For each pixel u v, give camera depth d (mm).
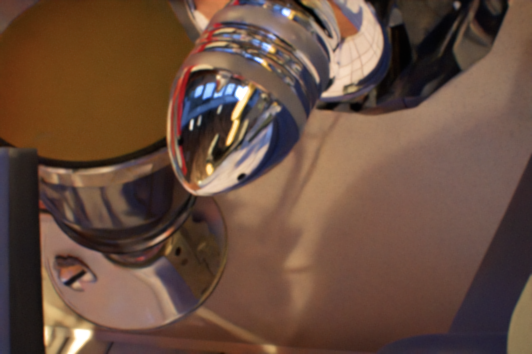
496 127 321
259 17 128
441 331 461
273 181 412
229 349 594
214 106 123
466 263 401
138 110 308
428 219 386
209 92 124
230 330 576
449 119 329
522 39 283
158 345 642
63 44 320
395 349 183
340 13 129
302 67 128
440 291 430
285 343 556
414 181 368
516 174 338
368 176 379
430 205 377
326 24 131
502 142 327
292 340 548
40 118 306
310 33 131
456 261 403
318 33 132
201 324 588
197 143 123
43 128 305
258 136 124
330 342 528
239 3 133
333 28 131
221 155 123
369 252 428
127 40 321
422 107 330
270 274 489
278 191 417
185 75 127
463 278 412
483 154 336
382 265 432
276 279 491
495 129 323
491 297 190
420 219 388
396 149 356
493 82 304
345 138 364
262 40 127
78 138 303
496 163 337
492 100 311
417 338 179
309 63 129
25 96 310
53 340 726
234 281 514
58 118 306
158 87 312
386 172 371
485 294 192
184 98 125
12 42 320
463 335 172
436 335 176
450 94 318
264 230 452
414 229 396
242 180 127
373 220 404
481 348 167
